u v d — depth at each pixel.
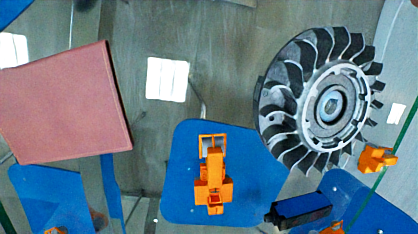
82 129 0.148
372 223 0.306
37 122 0.139
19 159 0.148
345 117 0.163
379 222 0.294
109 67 0.134
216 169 0.157
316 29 0.133
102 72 0.134
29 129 0.139
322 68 0.136
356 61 0.148
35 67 0.122
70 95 0.136
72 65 0.128
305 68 0.147
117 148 0.159
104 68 0.134
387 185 0.795
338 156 0.174
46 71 0.125
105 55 0.130
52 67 0.125
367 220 0.317
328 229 0.264
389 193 0.776
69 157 0.156
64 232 0.192
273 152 0.169
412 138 0.703
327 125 0.163
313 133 0.168
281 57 0.144
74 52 0.125
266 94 0.155
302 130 0.151
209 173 0.157
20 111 0.132
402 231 0.260
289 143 0.164
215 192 0.159
